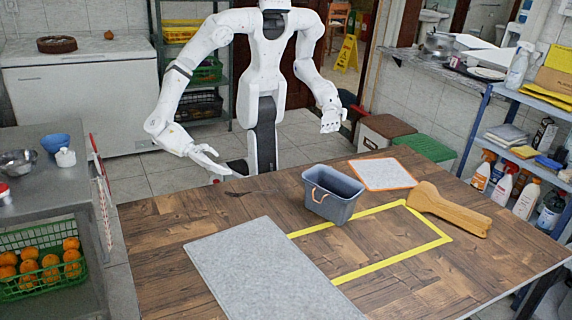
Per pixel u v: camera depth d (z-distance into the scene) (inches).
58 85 103.19
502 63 141.95
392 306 41.32
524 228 55.20
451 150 101.19
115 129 116.44
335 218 51.92
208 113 141.09
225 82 135.40
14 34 112.99
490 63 143.12
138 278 41.92
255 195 57.21
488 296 43.51
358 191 52.25
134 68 110.48
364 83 132.27
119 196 105.51
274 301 40.55
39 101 102.85
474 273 46.55
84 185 52.49
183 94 144.49
